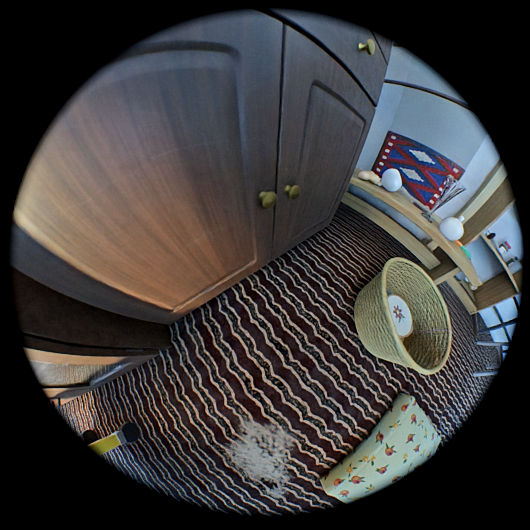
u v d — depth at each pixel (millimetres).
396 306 279
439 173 257
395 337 158
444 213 381
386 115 337
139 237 104
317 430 149
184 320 334
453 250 165
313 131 135
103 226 65
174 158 79
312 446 117
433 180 312
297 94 77
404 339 265
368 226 669
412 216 266
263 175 158
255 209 200
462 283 301
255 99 69
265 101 75
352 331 318
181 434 118
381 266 474
